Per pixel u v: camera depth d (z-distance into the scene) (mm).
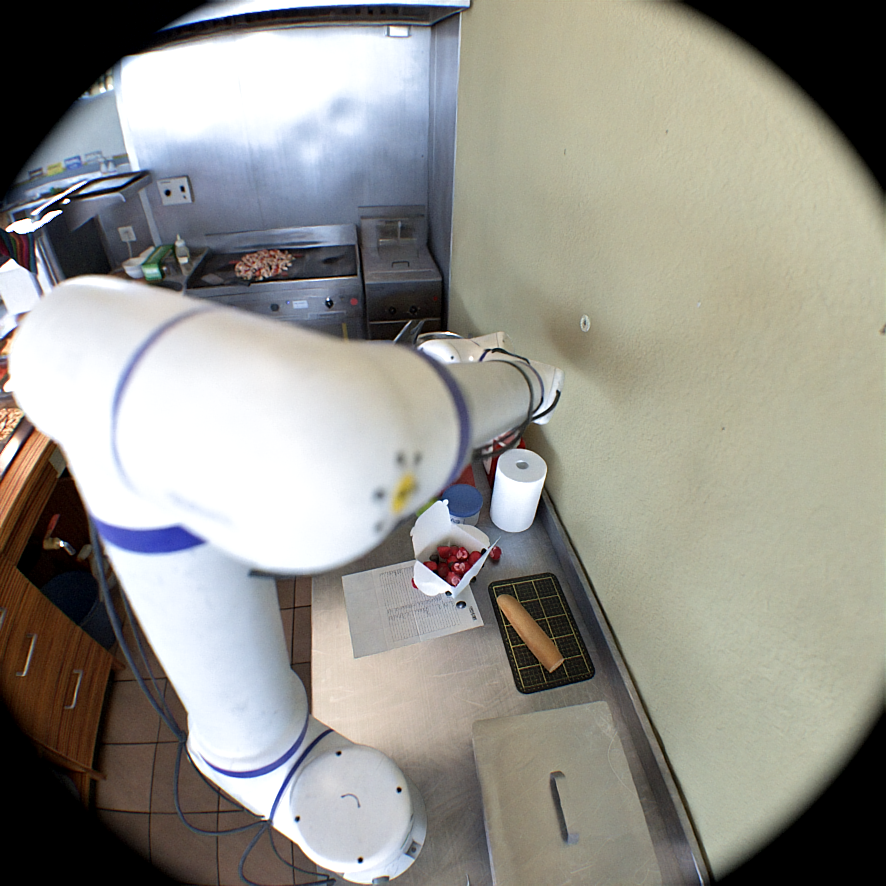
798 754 457
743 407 535
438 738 823
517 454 1126
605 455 898
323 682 892
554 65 874
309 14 1783
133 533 288
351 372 212
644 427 756
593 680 911
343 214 2582
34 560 1793
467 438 320
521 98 1075
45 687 1138
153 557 302
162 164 2184
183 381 201
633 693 826
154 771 1382
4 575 1065
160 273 2269
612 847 625
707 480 615
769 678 514
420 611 1017
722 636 602
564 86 851
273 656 452
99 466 244
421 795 748
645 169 654
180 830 1252
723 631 599
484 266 1605
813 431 438
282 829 531
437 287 2365
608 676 908
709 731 632
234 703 432
